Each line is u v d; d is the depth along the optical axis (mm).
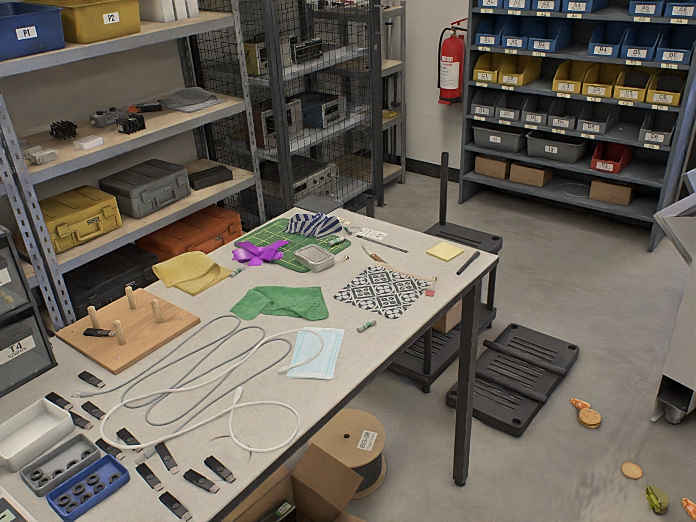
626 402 2476
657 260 3383
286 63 3338
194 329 1495
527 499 2106
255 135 3432
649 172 3408
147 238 3236
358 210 3934
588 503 2083
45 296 2575
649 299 3073
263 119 3335
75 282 2873
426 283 1615
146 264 3017
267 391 1293
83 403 1281
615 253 3468
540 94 3735
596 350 2757
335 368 1346
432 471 2224
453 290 1588
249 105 3155
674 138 3140
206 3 3331
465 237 2727
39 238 2485
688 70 3204
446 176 2720
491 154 3813
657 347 2757
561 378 2589
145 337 1452
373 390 2600
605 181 3555
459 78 3930
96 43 2453
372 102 3748
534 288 3204
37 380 1361
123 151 2670
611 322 2927
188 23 2772
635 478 2153
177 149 3447
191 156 3536
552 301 3096
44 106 2815
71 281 2883
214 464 1118
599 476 2175
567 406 2470
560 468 2211
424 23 4054
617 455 2251
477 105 3743
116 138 2704
